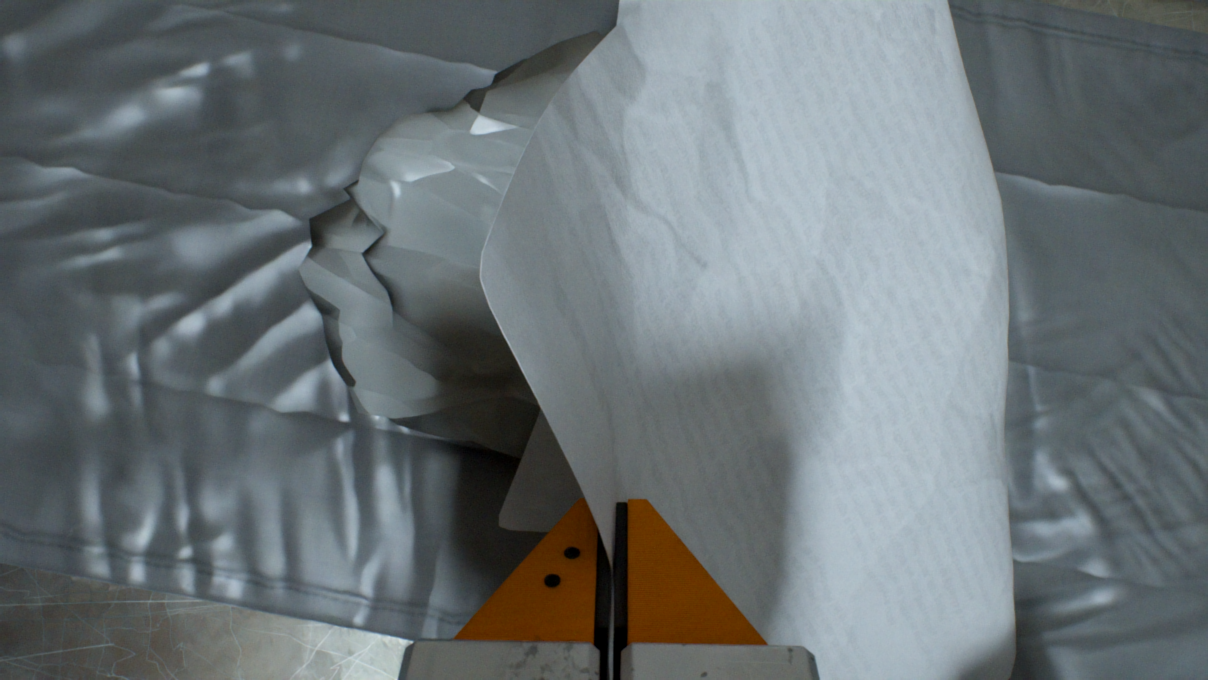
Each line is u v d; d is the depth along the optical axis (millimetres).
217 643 268
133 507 271
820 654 235
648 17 168
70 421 273
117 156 282
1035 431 282
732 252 189
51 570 268
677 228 177
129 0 287
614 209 159
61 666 266
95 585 269
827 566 226
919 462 226
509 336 114
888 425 221
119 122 283
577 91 150
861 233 207
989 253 225
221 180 282
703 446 192
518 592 135
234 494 272
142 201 281
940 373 223
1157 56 297
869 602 234
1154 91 295
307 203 282
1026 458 281
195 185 282
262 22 288
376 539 272
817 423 214
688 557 142
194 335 277
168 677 267
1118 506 281
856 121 203
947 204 217
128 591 269
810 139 198
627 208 163
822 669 237
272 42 287
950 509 232
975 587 243
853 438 218
